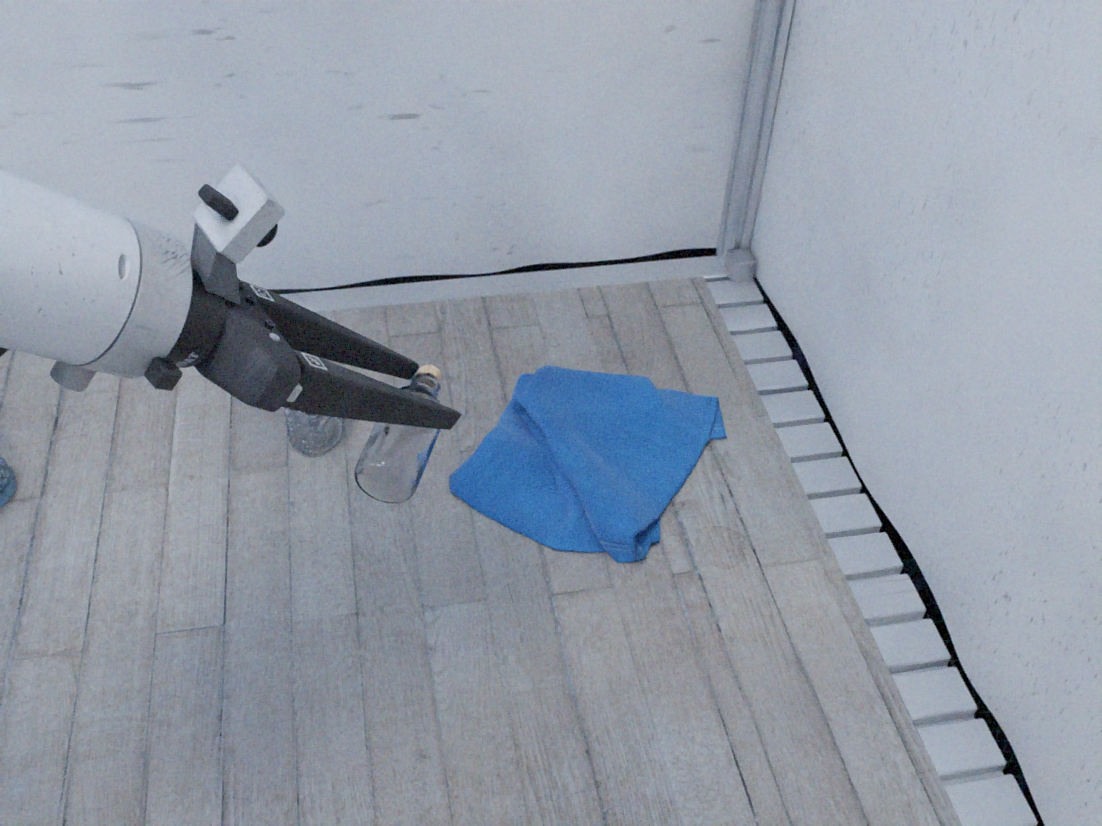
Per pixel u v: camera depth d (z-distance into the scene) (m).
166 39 1.048
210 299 0.561
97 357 0.524
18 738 0.848
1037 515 0.792
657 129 1.211
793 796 0.832
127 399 1.119
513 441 1.054
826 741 0.866
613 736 0.864
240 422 1.100
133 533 0.995
